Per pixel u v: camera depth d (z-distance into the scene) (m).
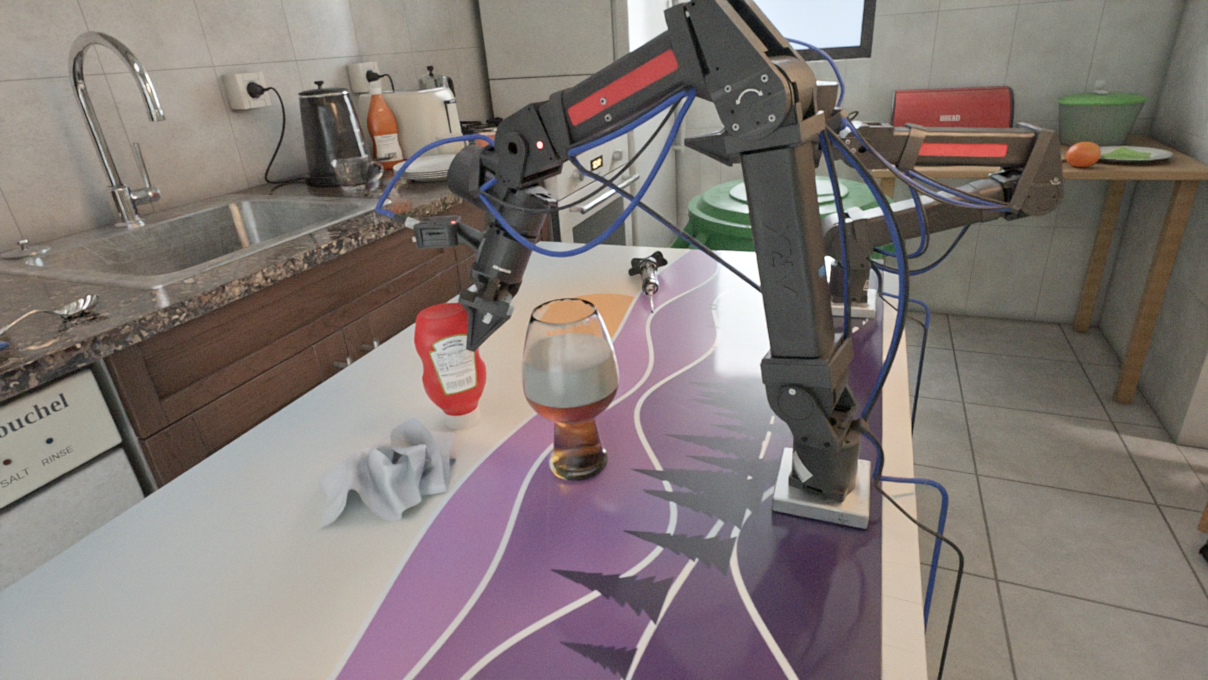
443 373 0.758
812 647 0.486
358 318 1.246
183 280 0.962
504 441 0.765
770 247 0.547
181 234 1.370
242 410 1.025
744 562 0.567
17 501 0.778
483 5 2.423
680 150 2.935
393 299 1.329
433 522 0.643
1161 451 1.842
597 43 2.314
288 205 1.451
